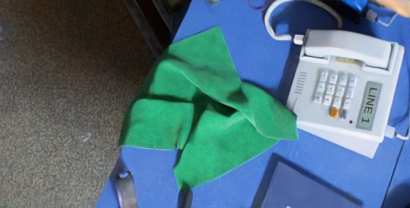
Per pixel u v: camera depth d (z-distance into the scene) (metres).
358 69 1.811
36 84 2.826
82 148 2.746
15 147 2.742
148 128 1.828
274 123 1.832
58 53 2.870
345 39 1.805
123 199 1.706
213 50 1.899
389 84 1.770
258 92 1.852
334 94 1.803
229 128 1.827
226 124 1.813
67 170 2.717
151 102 1.835
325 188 1.770
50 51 2.872
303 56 1.855
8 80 2.829
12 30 2.899
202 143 1.803
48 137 2.757
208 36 1.912
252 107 1.837
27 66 2.850
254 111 1.838
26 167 2.718
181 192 1.776
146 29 2.876
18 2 2.939
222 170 1.796
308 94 1.823
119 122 2.782
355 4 1.875
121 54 2.873
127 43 2.889
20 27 2.904
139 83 2.834
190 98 1.855
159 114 1.835
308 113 1.802
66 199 2.681
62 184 2.699
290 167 1.786
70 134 2.763
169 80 1.870
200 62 1.887
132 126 1.829
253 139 1.823
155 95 1.855
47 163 2.724
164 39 2.711
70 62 2.858
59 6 2.936
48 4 2.939
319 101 1.803
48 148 2.743
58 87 2.823
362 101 1.772
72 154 2.737
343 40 1.806
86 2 2.944
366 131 1.739
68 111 2.792
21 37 2.889
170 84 1.867
